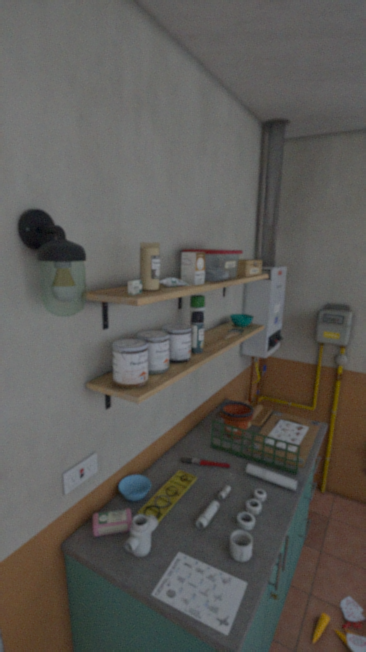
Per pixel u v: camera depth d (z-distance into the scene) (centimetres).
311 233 237.9
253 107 183.4
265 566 101.9
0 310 81.1
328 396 253.0
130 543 100.5
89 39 91.4
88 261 102.8
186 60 131.0
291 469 144.7
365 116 190.0
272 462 148.7
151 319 135.1
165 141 126.9
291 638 162.8
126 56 104.0
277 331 234.8
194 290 117.7
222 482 139.1
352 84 153.1
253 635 112.3
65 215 93.3
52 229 81.5
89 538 110.7
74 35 87.2
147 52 111.7
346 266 230.7
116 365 103.0
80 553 105.0
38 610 103.9
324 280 239.5
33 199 84.4
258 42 123.6
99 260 106.7
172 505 124.8
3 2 71.0
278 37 120.1
